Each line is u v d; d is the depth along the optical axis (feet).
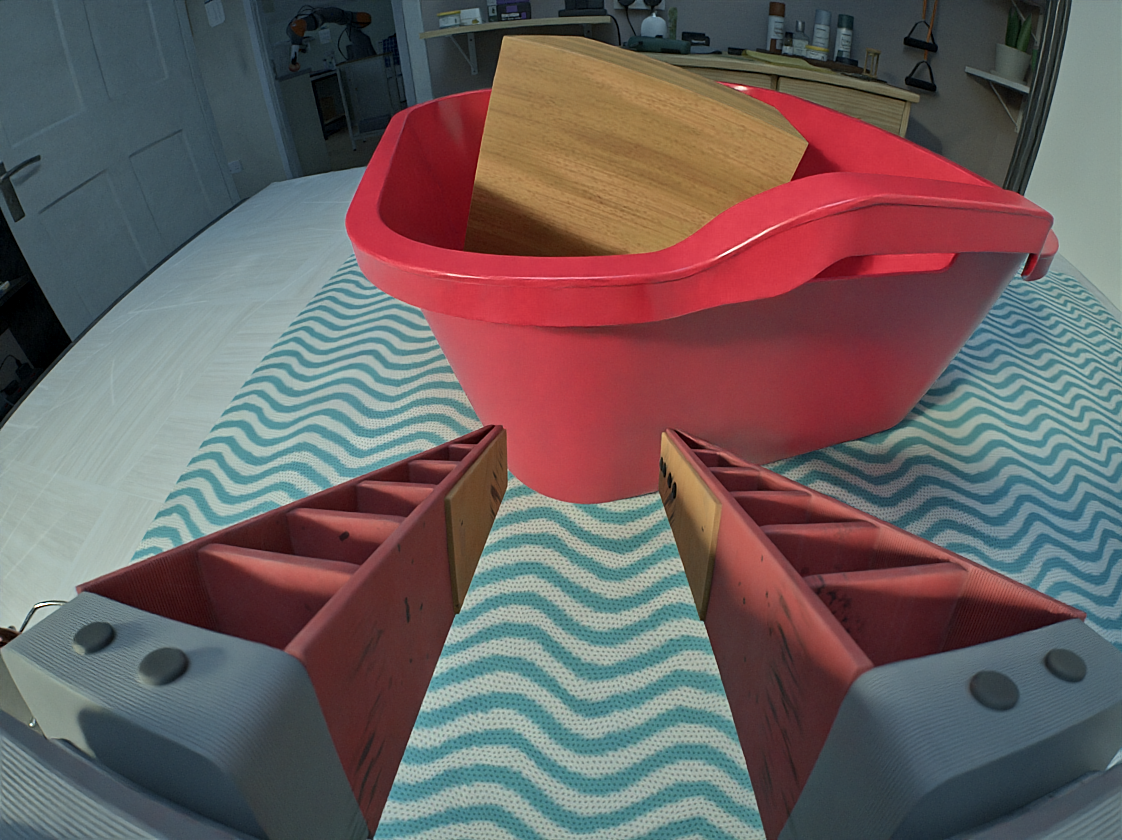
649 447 0.602
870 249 0.299
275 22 13.380
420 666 0.201
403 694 0.177
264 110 8.285
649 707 0.531
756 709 0.165
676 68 0.839
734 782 0.455
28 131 2.195
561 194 0.725
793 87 2.917
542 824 0.437
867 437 0.812
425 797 0.457
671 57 2.877
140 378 1.084
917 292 0.467
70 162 2.775
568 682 0.560
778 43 3.445
